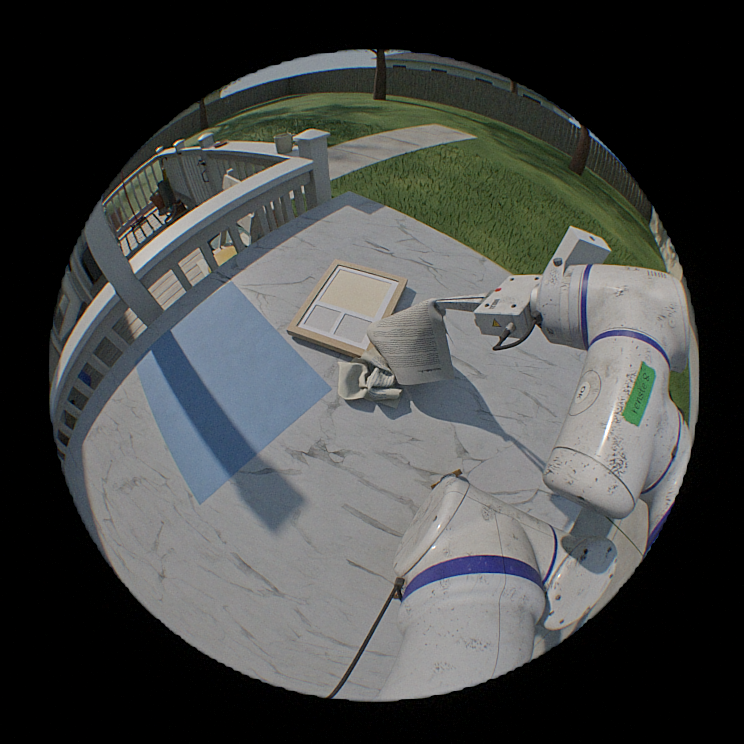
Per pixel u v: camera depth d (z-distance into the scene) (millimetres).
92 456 504
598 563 214
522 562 201
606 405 155
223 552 456
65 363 469
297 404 610
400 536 492
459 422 599
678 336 121
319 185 1026
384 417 602
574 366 670
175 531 461
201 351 668
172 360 654
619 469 129
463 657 107
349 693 277
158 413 585
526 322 291
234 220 863
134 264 635
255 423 588
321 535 490
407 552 291
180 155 1547
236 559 452
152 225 2351
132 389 611
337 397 620
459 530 261
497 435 585
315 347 676
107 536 396
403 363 552
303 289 761
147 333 697
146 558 409
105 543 376
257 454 557
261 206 913
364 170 2629
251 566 449
